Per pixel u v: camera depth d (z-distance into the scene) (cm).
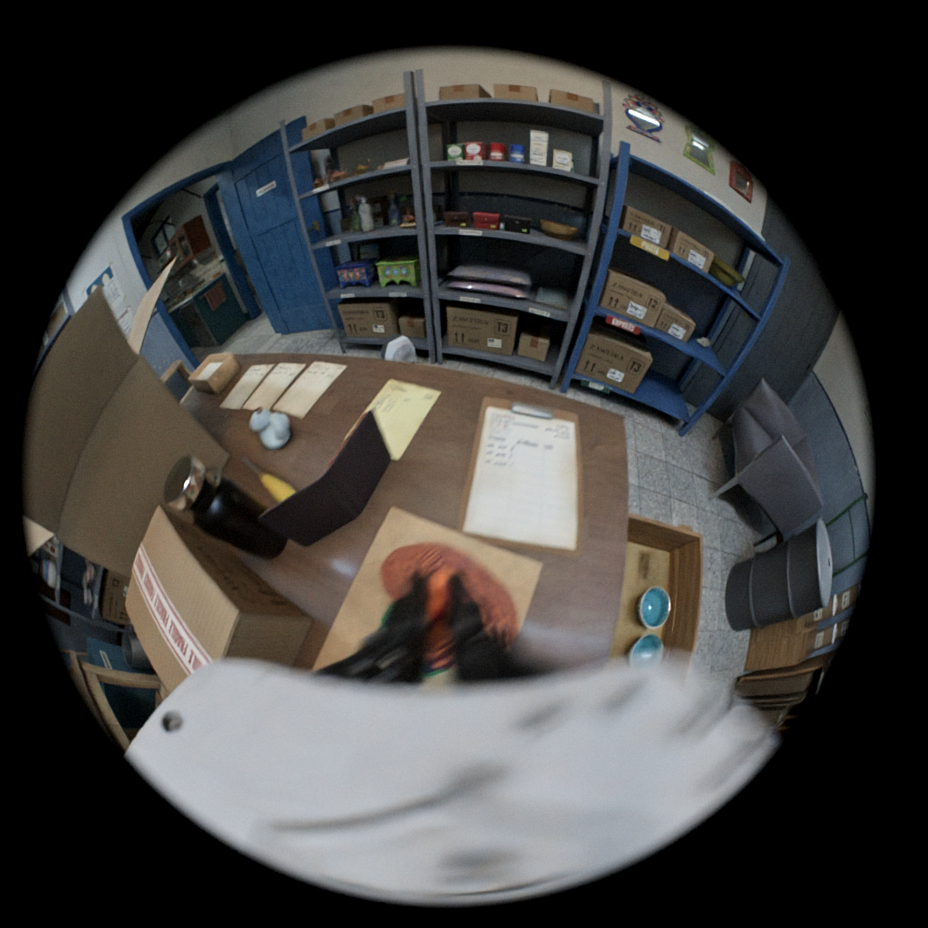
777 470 60.7
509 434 39.4
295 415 44.1
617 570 29.1
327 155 66.8
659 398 134.5
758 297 50.6
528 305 117.1
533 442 38.6
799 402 65.8
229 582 19.8
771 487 67.7
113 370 11.7
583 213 82.7
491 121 43.3
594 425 40.5
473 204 99.7
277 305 185.0
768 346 68.3
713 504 113.0
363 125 38.1
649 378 144.0
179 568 16.8
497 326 137.9
